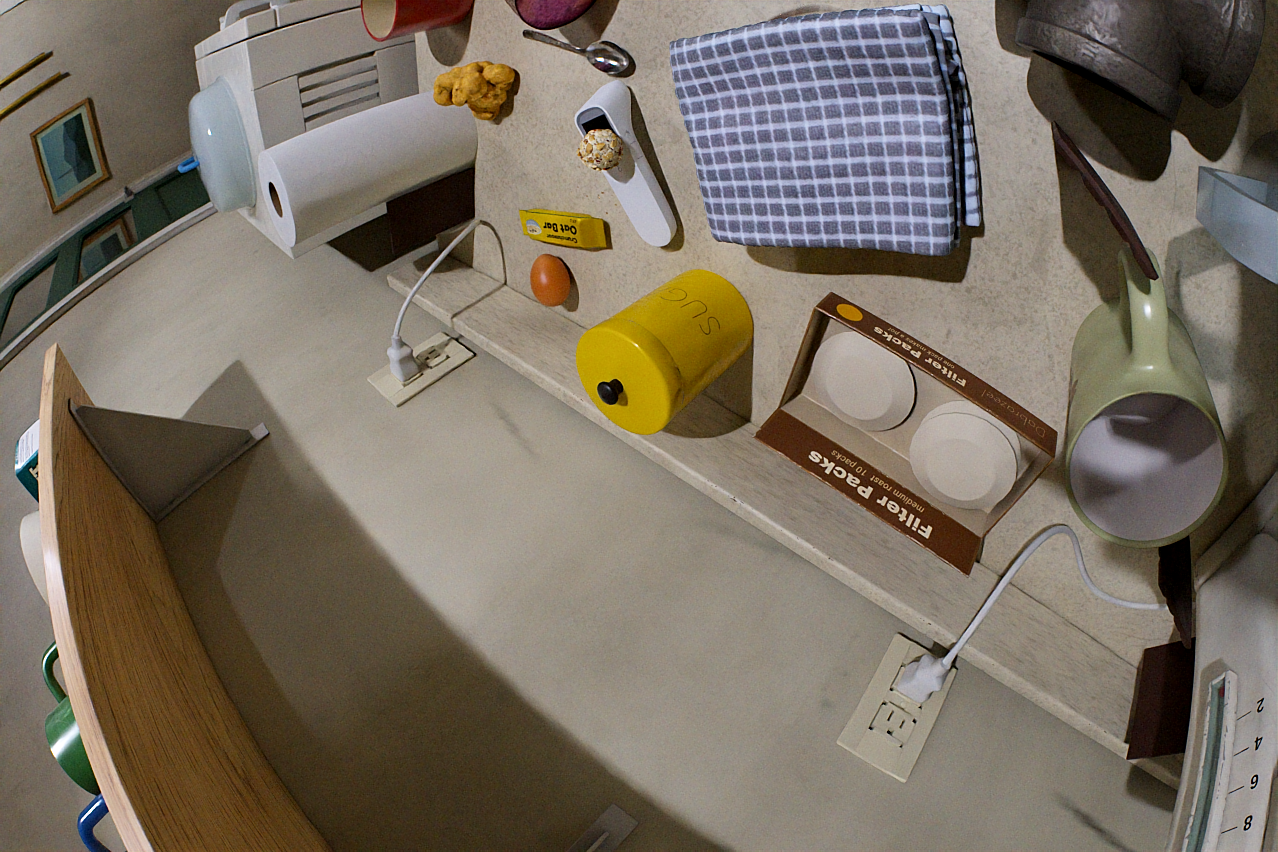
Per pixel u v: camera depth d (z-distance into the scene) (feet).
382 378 1.878
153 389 1.779
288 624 1.223
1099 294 0.809
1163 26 0.308
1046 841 0.883
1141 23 0.327
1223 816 0.316
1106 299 0.802
